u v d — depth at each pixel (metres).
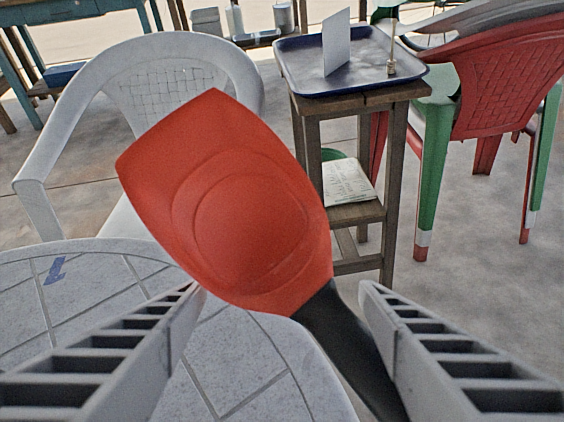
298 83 0.889
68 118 1.026
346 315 0.164
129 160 0.153
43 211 0.907
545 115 1.163
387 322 0.125
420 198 1.286
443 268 1.385
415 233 1.383
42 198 0.888
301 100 0.824
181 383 0.400
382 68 0.903
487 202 1.627
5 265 0.569
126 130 2.530
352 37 1.101
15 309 0.502
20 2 2.199
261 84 1.021
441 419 0.084
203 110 0.159
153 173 0.156
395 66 0.867
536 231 1.473
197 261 0.159
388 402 0.152
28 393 0.083
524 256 1.388
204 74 1.112
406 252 1.462
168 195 0.157
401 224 1.581
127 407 0.088
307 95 0.790
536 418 0.073
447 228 1.535
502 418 0.072
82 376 0.085
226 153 0.164
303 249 0.165
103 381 0.084
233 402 0.380
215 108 0.161
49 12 2.278
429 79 1.252
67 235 1.759
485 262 1.386
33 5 2.247
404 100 0.882
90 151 2.359
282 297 0.159
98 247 0.577
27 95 2.584
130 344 0.108
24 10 2.257
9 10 2.251
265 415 0.367
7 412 0.072
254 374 0.399
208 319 0.459
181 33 1.099
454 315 1.237
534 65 1.011
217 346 0.429
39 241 1.748
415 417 0.100
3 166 2.329
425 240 1.359
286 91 2.738
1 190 2.120
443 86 1.209
